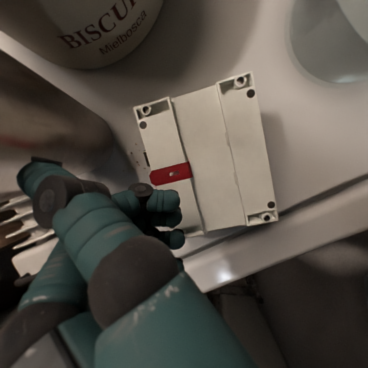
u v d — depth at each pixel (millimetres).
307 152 161
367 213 172
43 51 138
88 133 121
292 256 187
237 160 127
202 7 147
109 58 149
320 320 1131
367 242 1013
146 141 131
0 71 65
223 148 132
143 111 129
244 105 120
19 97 69
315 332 1150
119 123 170
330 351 1167
